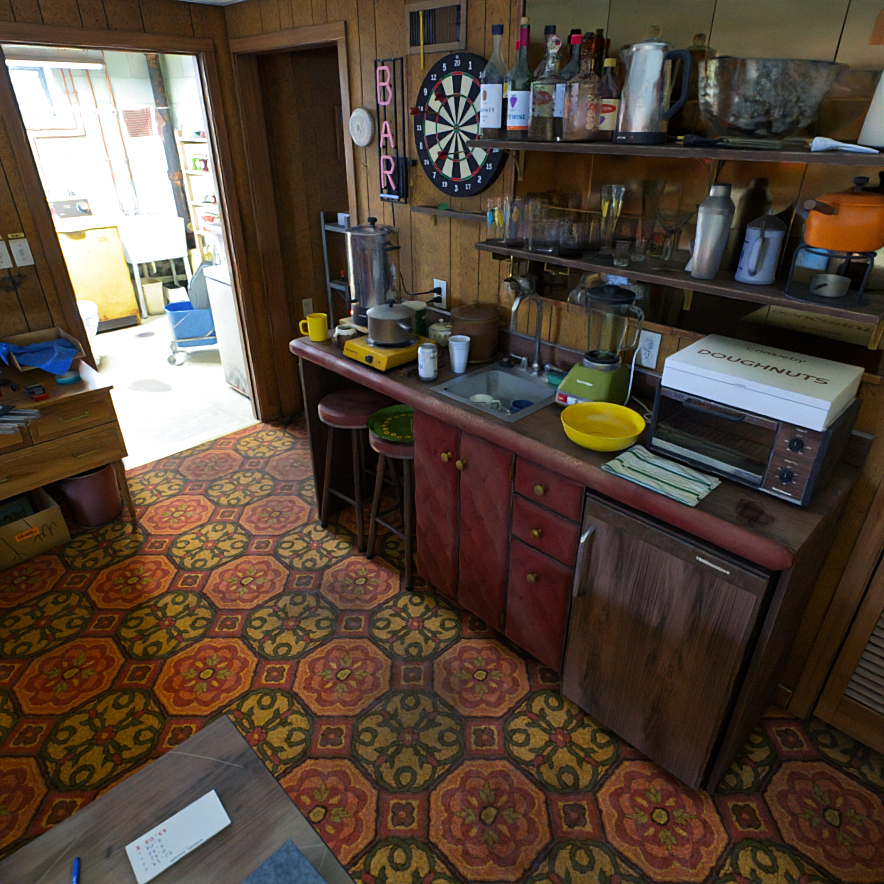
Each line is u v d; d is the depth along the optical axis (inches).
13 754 73.46
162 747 74.26
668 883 61.10
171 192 241.16
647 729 69.93
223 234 132.43
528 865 62.57
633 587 64.09
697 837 64.98
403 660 86.04
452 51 81.50
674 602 60.88
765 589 53.50
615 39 65.75
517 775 71.08
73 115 209.28
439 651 87.48
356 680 83.01
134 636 90.04
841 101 53.81
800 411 51.77
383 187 96.62
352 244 92.91
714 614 57.95
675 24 61.11
